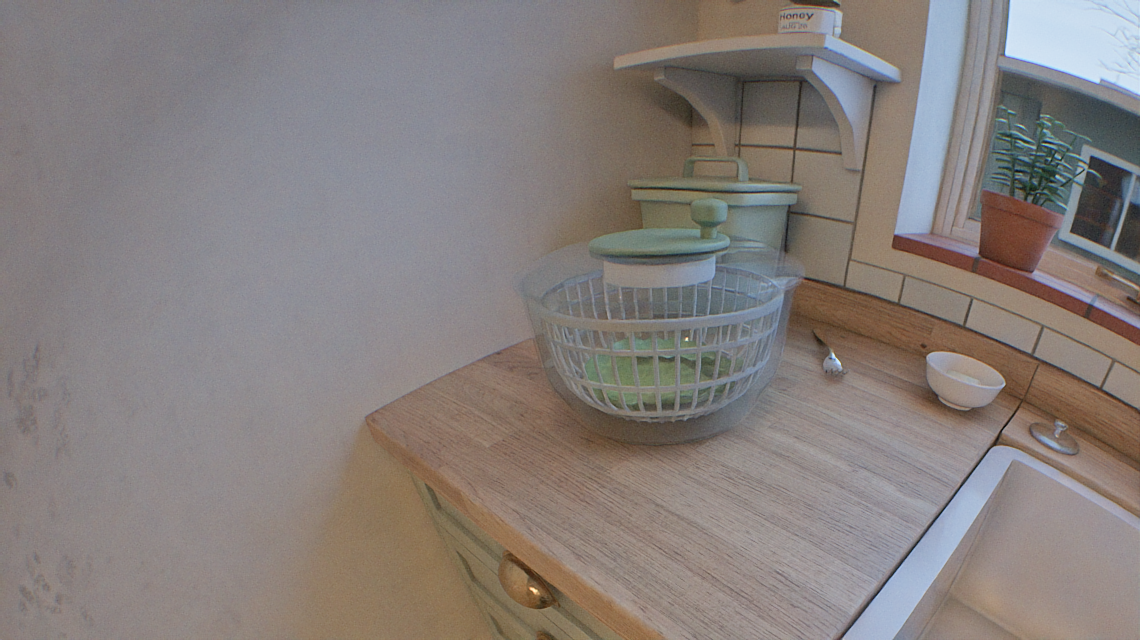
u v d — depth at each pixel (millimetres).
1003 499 532
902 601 347
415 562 672
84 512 198
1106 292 508
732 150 545
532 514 370
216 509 371
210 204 155
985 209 454
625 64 353
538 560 360
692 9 347
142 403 223
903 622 336
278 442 406
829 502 394
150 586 321
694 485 398
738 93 463
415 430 453
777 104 455
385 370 475
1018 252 467
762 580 337
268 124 136
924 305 577
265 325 315
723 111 479
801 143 490
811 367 562
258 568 455
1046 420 544
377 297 408
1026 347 528
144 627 326
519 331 596
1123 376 466
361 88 190
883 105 397
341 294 369
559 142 433
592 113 427
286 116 147
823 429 467
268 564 466
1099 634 546
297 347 364
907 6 247
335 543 541
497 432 446
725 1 327
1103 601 518
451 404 487
